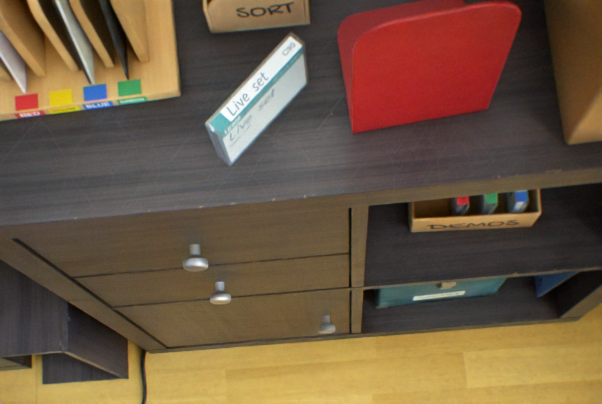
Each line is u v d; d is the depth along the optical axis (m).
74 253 0.870
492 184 0.730
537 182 0.732
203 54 0.773
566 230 1.075
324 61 0.757
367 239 1.104
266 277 1.016
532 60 0.733
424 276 1.085
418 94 0.679
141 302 1.111
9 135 0.780
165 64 0.760
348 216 0.803
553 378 1.419
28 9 0.744
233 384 1.482
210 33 0.777
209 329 1.327
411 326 1.425
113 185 0.757
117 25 0.716
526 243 1.078
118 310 1.151
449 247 1.089
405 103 0.692
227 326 1.311
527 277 1.419
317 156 0.739
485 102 0.712
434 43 0.603
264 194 0.738
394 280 1.089
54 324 1.198
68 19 0.669
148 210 0.748
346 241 0.884
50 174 0.767
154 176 0.754
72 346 1.207
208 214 0.761
